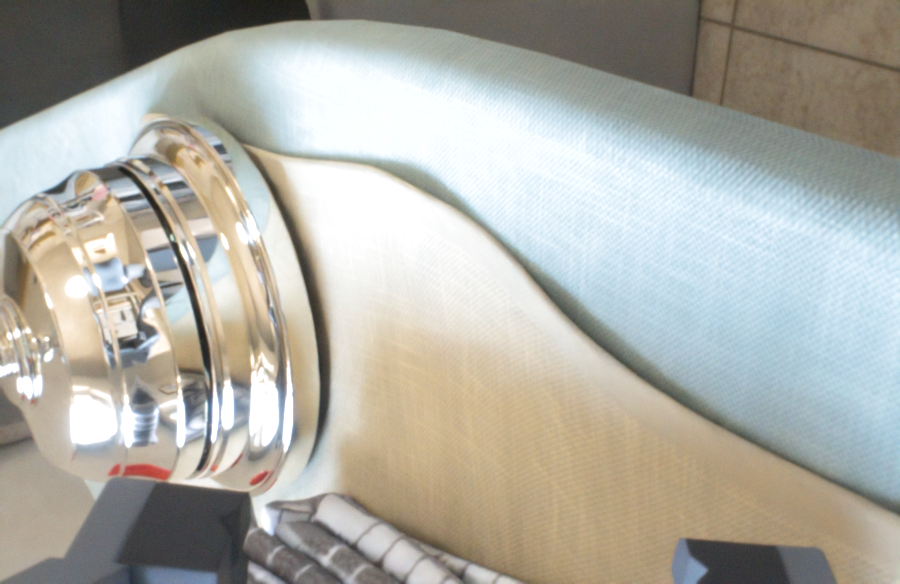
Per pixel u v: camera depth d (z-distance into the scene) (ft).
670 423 0.702
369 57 0.918
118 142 1.402
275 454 1.094
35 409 1.089
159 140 1.132
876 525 0.595
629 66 4.306
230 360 1.041
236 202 1.046
